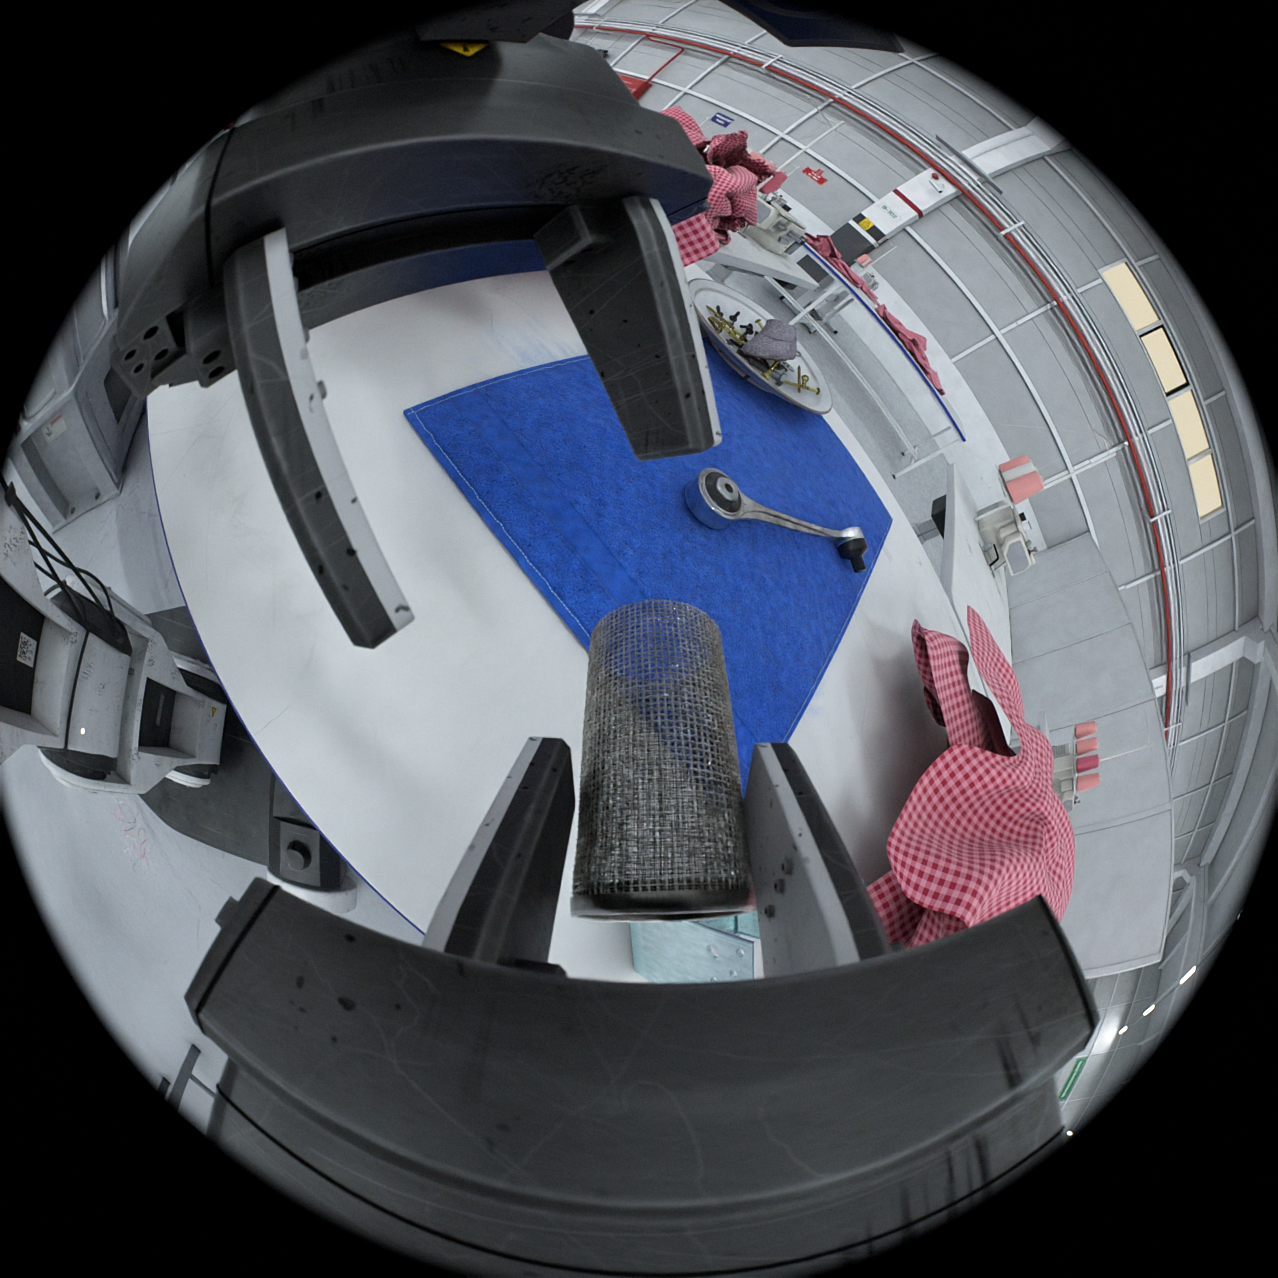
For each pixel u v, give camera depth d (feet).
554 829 0.241
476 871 0.166
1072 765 4.444
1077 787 3.788
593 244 0.190
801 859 0.178
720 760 0.302
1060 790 4.598
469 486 0.869
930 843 0.916
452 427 0.878
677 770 0.283
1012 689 1.341
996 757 1.016
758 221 2.917
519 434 0.969
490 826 0.199
